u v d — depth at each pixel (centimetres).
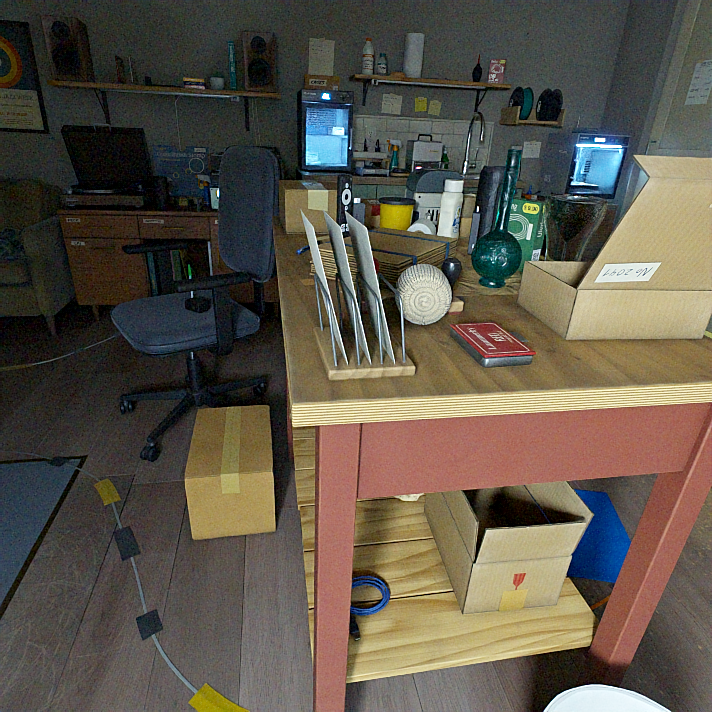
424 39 288.5
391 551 101.5
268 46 258.1
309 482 120.4
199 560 132.6
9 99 266.5
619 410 57.6
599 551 141.1
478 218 101.6
